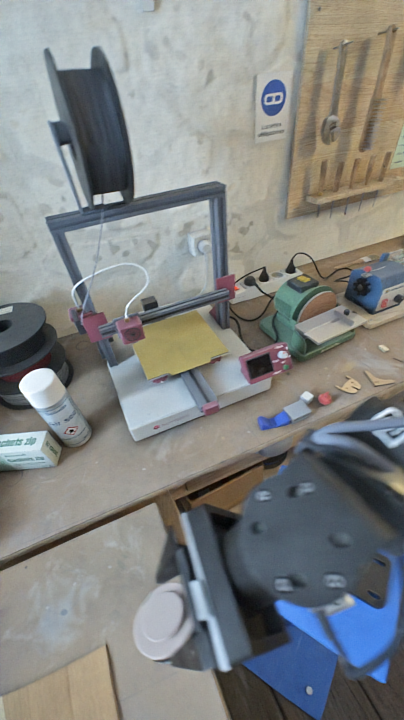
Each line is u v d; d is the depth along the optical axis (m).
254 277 1.035
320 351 0.794
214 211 0.609
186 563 0.231
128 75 0.631
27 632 0.447
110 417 0.717
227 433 0.661
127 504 0.573
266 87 0.736
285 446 0.713
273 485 0.167
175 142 0.743
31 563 0.511
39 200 0.709
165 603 0.287
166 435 0.670
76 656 0.424
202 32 0.630
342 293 0.972
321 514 0.151
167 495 0.688
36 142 0.642
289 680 0.910
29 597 0.477
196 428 0.676
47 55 0.377
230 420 0.684
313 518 0.151
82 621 0.451
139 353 0.705
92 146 0.408
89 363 0.859
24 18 0.524
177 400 0.661
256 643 0.196
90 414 0.729
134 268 0.915
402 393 0.229
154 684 0.398
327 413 0.676
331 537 0.145
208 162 0.800
